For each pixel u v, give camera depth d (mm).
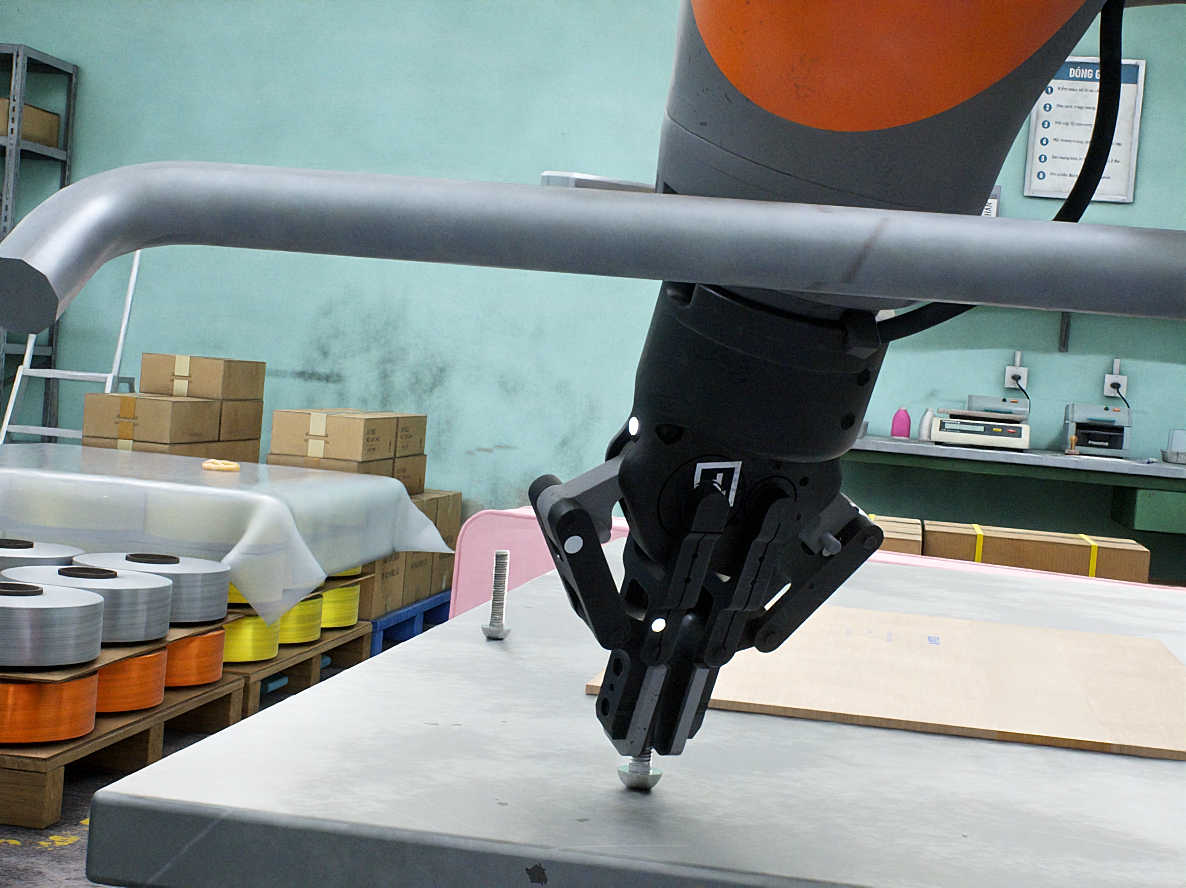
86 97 7213
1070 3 549
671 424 616
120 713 4124
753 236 497
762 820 646
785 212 500
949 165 561
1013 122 569
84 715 3805
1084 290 486
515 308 6969
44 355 7261
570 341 6939
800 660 1001
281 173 523
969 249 489
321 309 7085
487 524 2286
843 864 596
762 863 588
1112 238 485
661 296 618
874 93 542
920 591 1454
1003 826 668
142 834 606
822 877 578
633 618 649
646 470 619
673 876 579
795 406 598
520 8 6943
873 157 553
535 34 6936
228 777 643
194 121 7147
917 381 6746
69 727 3763
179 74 7153
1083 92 6621
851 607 1307
